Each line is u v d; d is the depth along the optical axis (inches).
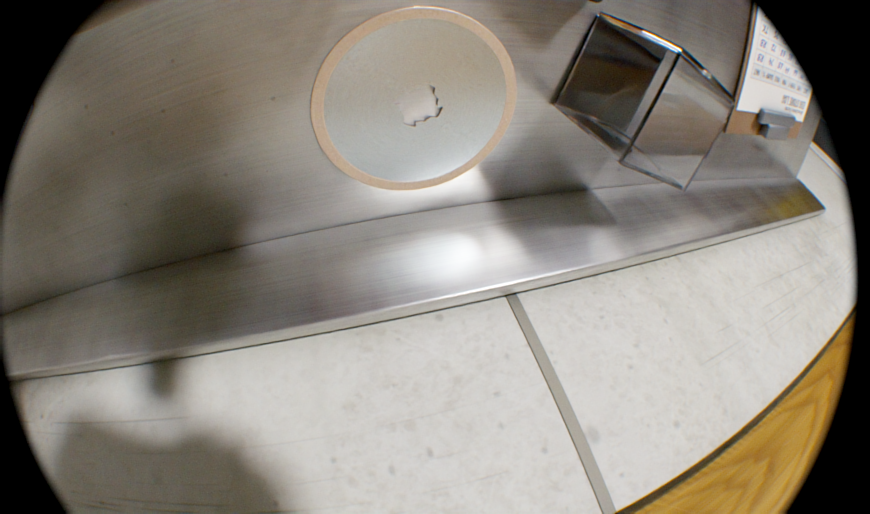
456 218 10.61
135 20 4.67
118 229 8.15
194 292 8.83
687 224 10.77
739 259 10.73
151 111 6.40
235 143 7.82
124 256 8.82
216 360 8.32
